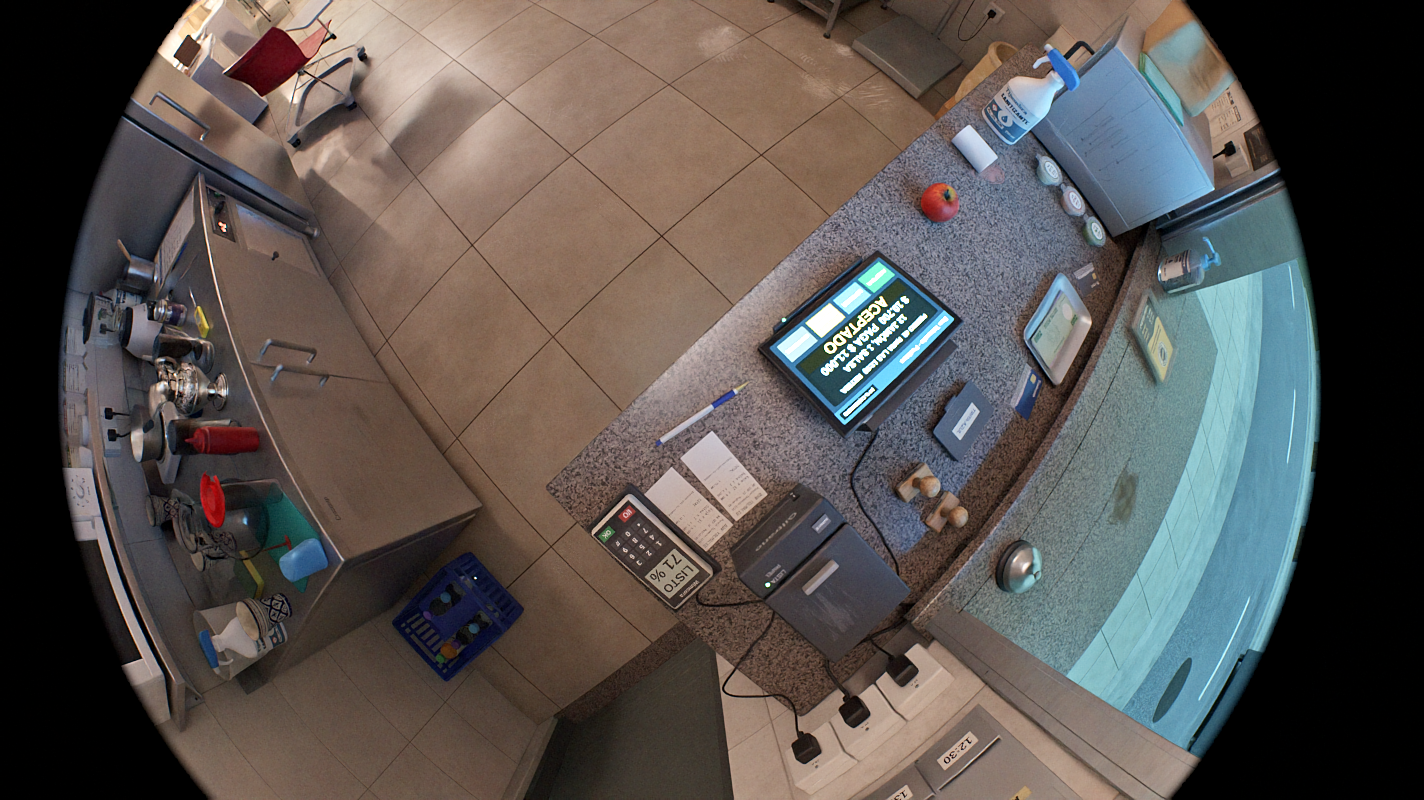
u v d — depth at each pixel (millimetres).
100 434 390
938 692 443
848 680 620
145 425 476
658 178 1598
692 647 1435
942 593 551
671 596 584
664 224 1586
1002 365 652
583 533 1519
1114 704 1436
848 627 500
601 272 1574
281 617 590
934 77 1558
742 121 1616
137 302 648
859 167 1607
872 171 1606
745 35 1651
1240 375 1575
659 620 1500
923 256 663
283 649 627
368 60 1661
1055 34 971
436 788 823
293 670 750
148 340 603
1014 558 526
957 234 666
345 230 1589
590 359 1555
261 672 618
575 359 1555
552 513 1522
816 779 434
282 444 681
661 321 1564
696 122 1615
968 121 683
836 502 639
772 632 626
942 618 529
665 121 1615
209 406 661
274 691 629
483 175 1600
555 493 638
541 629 1494
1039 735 264
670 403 647
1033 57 705
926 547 634
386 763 766
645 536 590
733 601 629
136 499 493
